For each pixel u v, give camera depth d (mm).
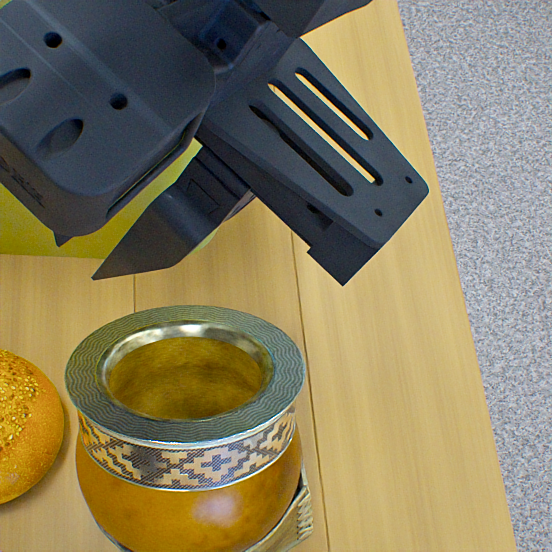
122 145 225
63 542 457
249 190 322
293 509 409
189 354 423
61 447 482
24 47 226
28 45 227
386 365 500
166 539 373
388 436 480
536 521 1341
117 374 407
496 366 1466
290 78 325
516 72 1769
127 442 358
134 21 236
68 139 225
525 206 1615
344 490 467
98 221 237
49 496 469
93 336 404
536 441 1402
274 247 539
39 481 473
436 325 511
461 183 1643
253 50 281
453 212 1613
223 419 361
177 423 359
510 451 1396
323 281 527
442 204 551
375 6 633
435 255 533
